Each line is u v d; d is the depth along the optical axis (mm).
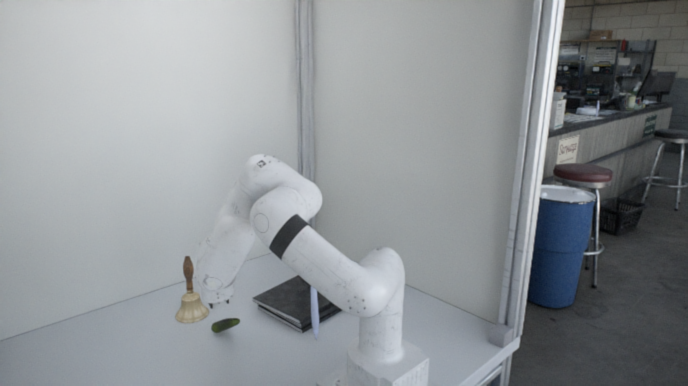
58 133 1051
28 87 994
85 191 1114
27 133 1010
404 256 1318
